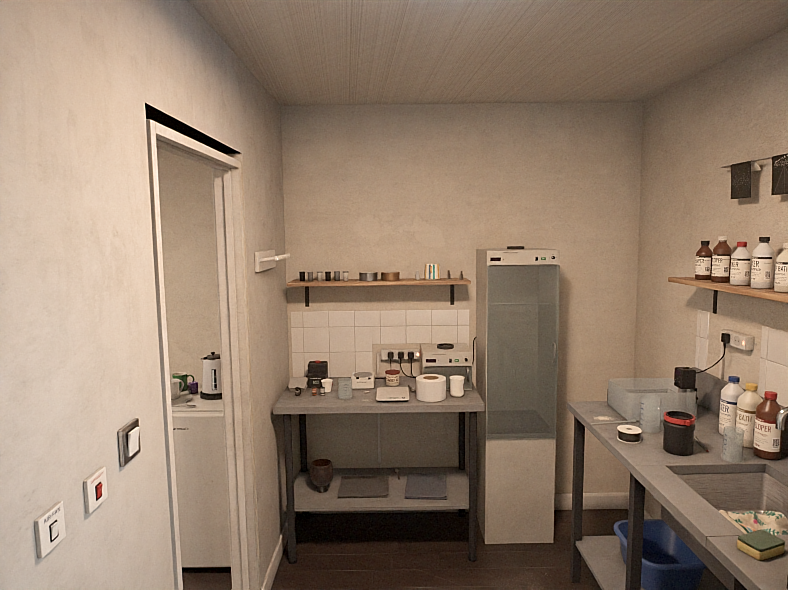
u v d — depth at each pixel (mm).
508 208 3130
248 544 2382
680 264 2697
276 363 2871
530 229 3143
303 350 3208
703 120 2477
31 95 928
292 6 1722
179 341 3203
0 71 853
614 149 3097
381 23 1874
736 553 1351
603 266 3168
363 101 2990
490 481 2925
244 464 2342
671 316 2791
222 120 1996
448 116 3072
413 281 2972
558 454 3290
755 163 2070
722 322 2356
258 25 1876
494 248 3147
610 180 3115
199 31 1761
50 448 968
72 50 1051
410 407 2687
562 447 3285
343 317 3187
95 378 1121
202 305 3181
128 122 1276
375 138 3083
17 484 881
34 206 934
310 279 3042
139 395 1315
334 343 3203
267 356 2667
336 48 2123
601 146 3095
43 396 951
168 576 1464
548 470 2920
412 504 2813
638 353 3174
